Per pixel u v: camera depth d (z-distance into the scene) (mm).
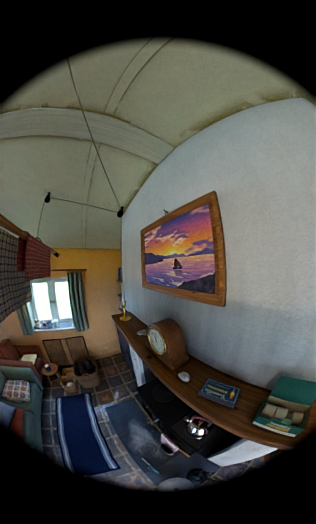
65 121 146
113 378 1293
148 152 454
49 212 701
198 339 369
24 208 498
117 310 2101
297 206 130
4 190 234
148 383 760
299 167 92
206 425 242
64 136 224
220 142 249
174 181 461
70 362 1345
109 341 1920
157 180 574
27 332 912
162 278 535
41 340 1103
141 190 742
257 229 223
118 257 2179
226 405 135
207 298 334
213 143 271
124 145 387
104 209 930
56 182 468
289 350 127
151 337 420
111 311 2024
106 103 143
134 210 831
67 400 582
